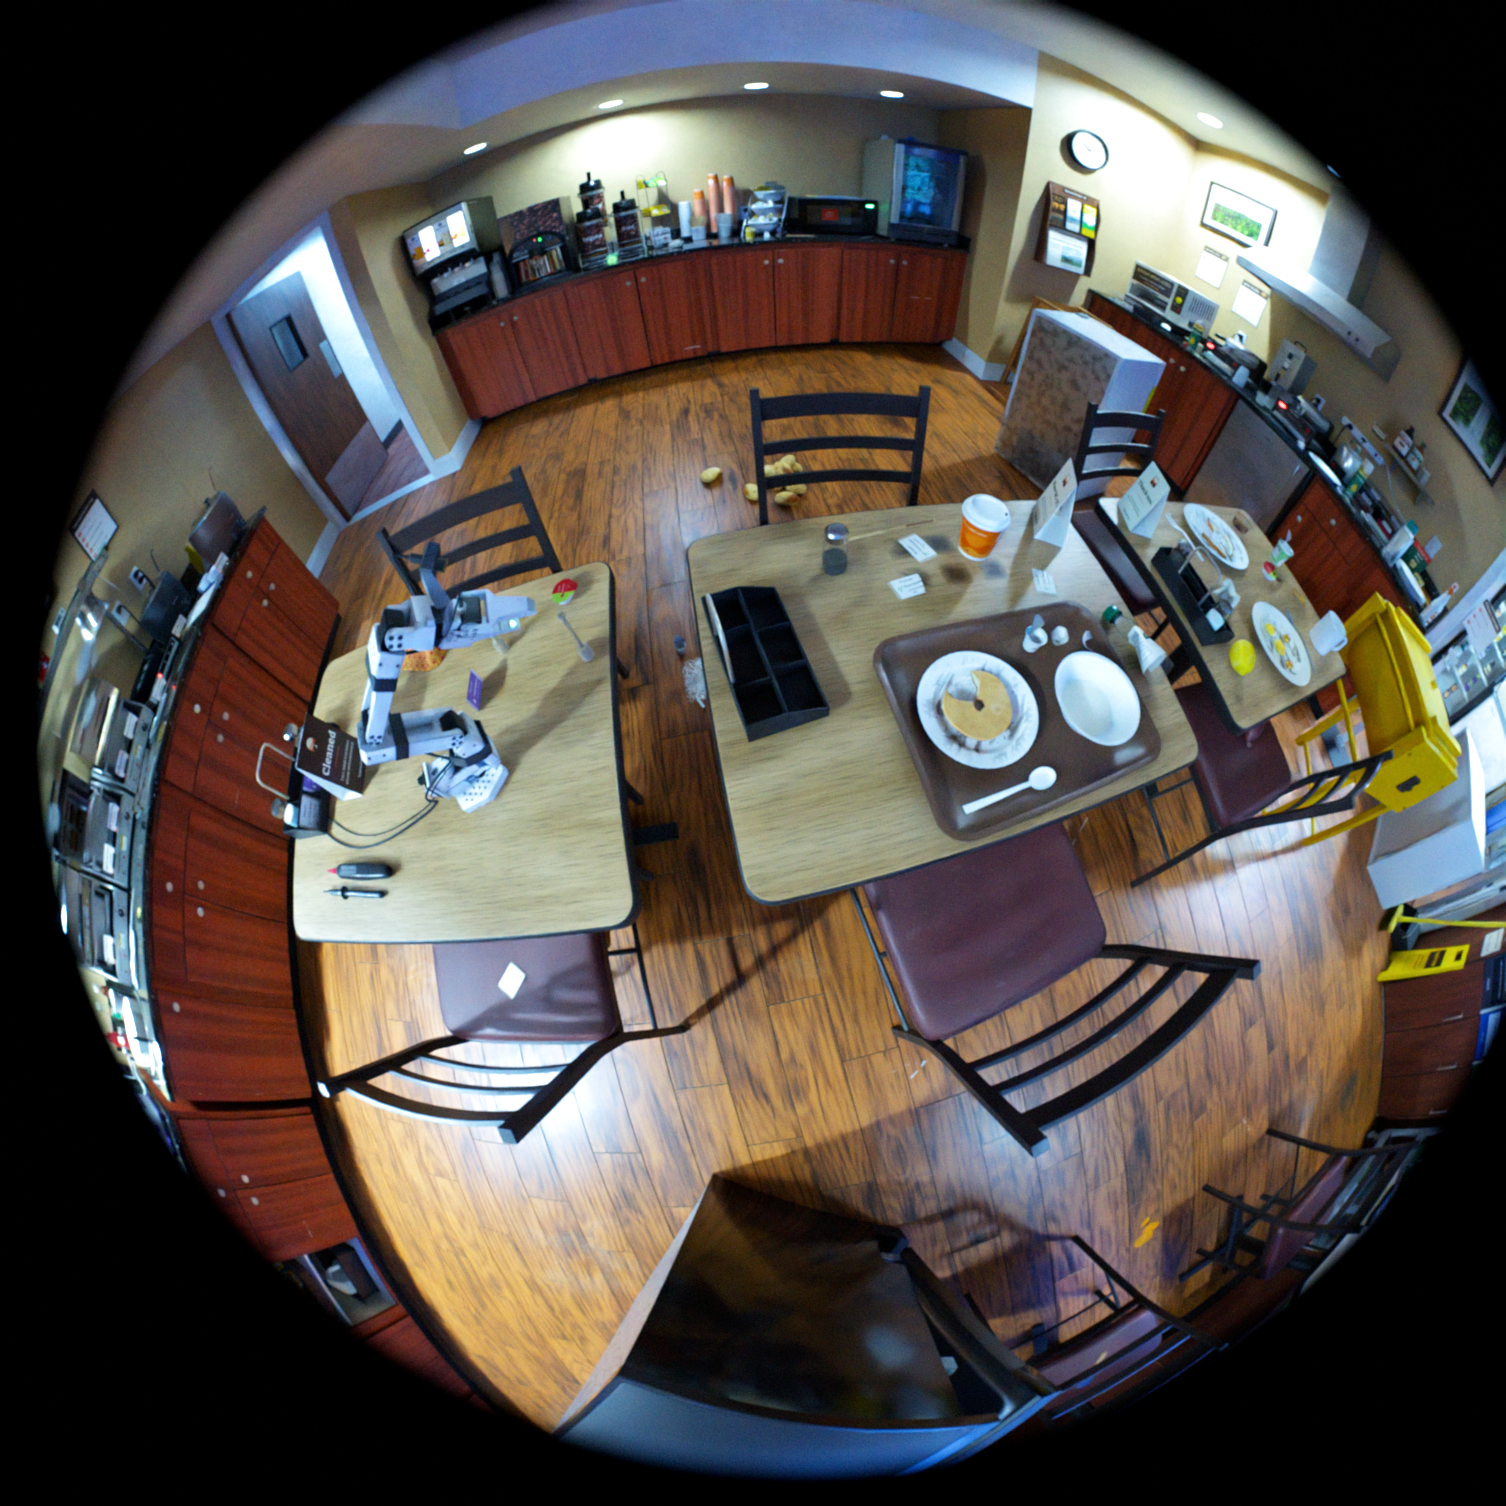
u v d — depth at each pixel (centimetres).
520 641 71.4
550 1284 57.8
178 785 56.5
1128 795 134.5
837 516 82.3
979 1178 84.9
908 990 72.4
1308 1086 70.5
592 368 237.0
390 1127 78.2
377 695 36.9
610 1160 87.8
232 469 97.0
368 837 56.0
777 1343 27.4
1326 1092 64.3
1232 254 95.4
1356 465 91.2
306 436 150.1
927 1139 92.6
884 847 57.5
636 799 131.2
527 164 110.6
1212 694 69.1
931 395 239.3
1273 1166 55.9
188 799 61.2
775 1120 96.7
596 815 59.1
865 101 112.5
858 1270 55.2
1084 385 141.5
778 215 202.1
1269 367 126.7
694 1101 98.7
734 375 250.1
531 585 76.8
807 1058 105.0
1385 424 65.3
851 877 56.0
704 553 78.4
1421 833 76.6
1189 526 88.0
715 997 112.3
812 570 76.4
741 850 57.4
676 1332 25.5
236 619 91.7
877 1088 100.7
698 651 157.8
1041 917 76.4
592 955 74.1
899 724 62.4
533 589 76.3
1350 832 118.8
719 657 67.8
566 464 211.7
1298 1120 63.5
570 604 74.4
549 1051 102.2
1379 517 94.7
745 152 149.3
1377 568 86.5
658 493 195.3
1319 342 80.2
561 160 118.3
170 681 59.4
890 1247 70.6
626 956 116.4
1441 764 44.5
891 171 146.1
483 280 155.8
